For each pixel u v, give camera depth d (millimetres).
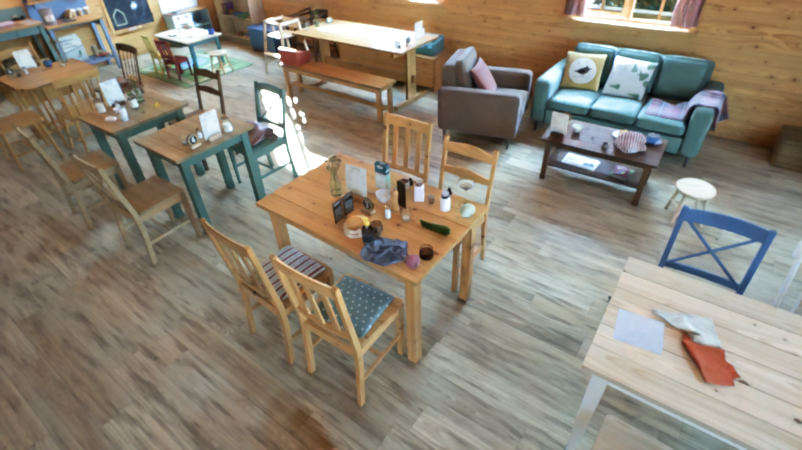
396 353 2673
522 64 5556
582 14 4774
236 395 2490
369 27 5881
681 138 4079
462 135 4920
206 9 8212
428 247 2247
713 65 4229
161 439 2305
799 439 1469
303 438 2282
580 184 4058
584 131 3968
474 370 2562
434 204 2611
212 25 8715
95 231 3755
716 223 2247
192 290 3158
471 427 2296
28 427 2383
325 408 2409
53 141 4748
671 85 4383
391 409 2390
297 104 5791
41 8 6345
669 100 4433
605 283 3068
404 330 2555
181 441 2292
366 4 6485
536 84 4604
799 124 4242
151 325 2916
